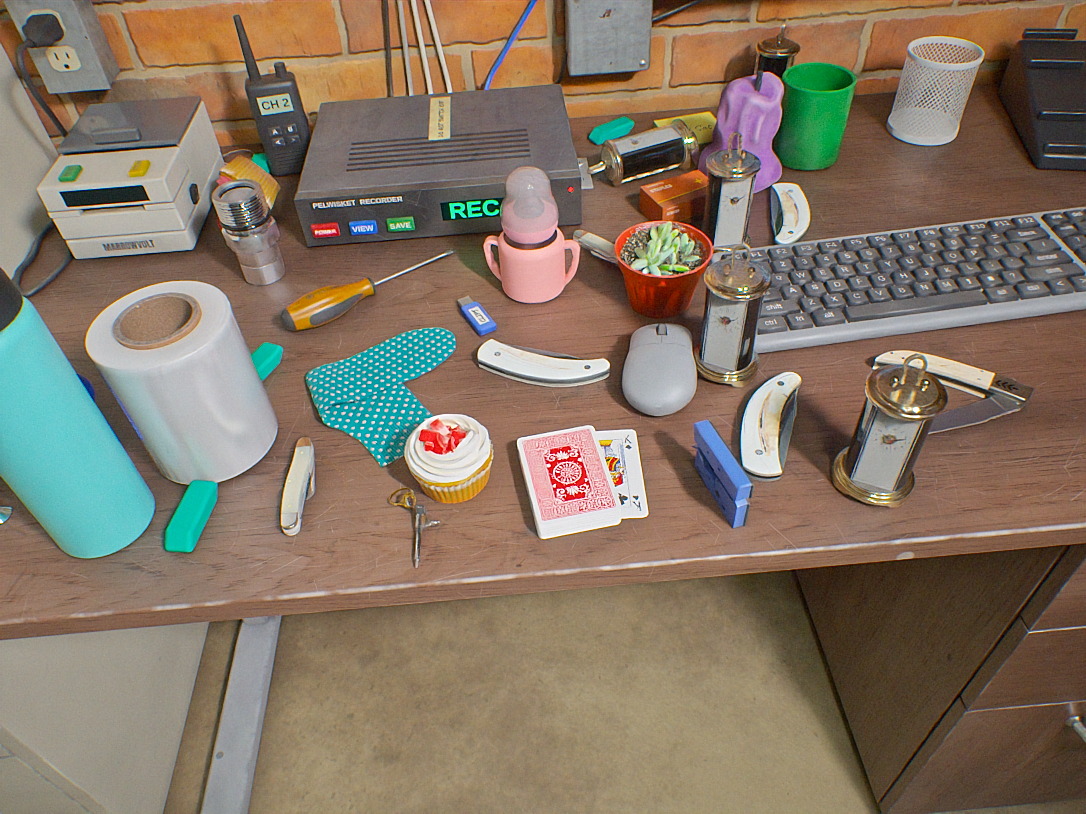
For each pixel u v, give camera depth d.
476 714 1.252
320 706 1.273
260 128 0.937
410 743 1.225
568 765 1.190
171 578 0.578
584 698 1.261
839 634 1.191
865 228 0.845
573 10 0.926
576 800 1.155
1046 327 0.722
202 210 0.904
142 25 0.946
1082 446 0.623
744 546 0.573
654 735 1.215
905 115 1.011
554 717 1.242
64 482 0.536
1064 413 0.648
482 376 0.713
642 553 0.574
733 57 1.024
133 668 1.121
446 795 1.169
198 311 0.580
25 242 0.956
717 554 0.570
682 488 0.613
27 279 0.855
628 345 0.733
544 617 1.365
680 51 1.014
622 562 0.569
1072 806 1.118
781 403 0.655
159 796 1.163
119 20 0.940
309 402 0.700
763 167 0.887
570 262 0.828
